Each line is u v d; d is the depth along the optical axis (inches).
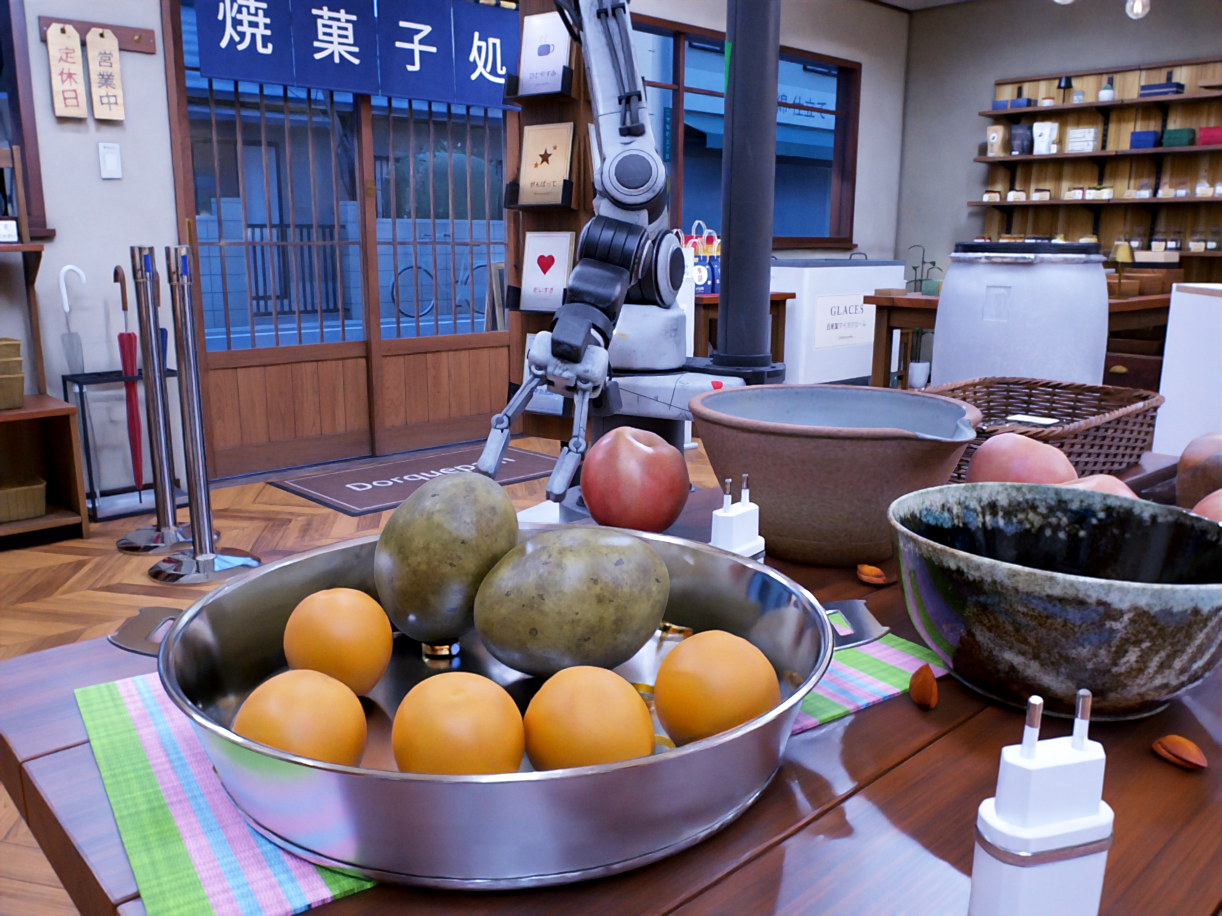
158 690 18.69
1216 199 204.77
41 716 17.78
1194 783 15.62
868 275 222.88
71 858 14.20
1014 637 16.85
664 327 39.05
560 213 75.03
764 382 38.84
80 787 15.46
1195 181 216.68
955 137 256.96
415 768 13.60
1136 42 221.91
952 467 25.49
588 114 72.91
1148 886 13.09
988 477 27.52
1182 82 215.53
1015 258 110.88
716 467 26.80
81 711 17.82
